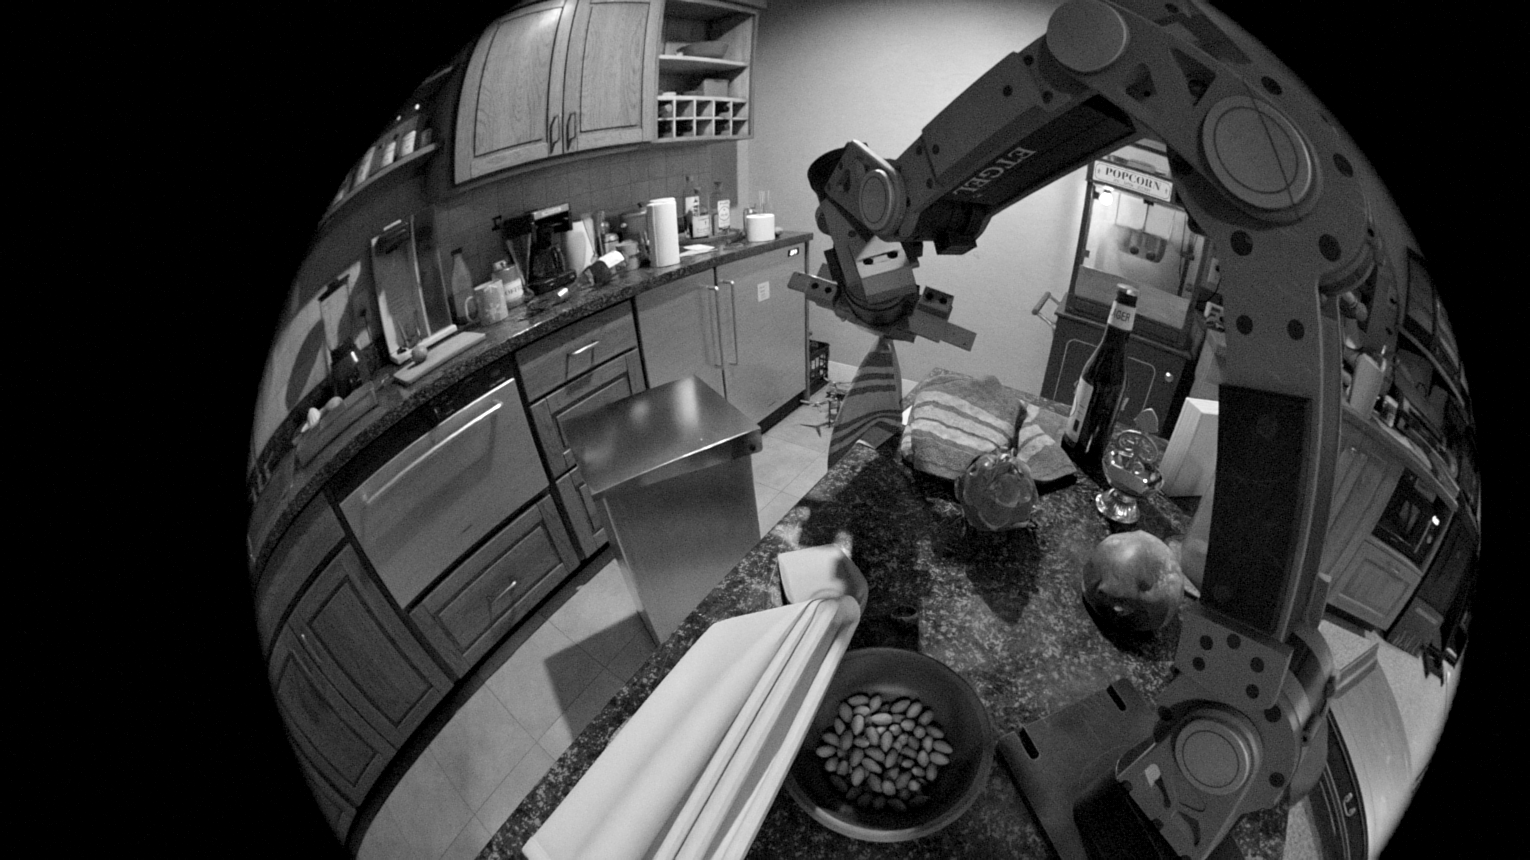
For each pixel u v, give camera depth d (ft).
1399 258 2.517
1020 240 6.146
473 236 3.607
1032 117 0.500
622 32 2.874
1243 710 0.460
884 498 1.691
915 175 0.780
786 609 1.001
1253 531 0.429
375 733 2.423
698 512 3.368
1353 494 3.831
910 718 1.021
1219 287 5.040
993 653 1.222
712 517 3.479
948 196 0.788
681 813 0.622
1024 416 2.016
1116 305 1.554
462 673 3.525
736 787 0.648
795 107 6.118
